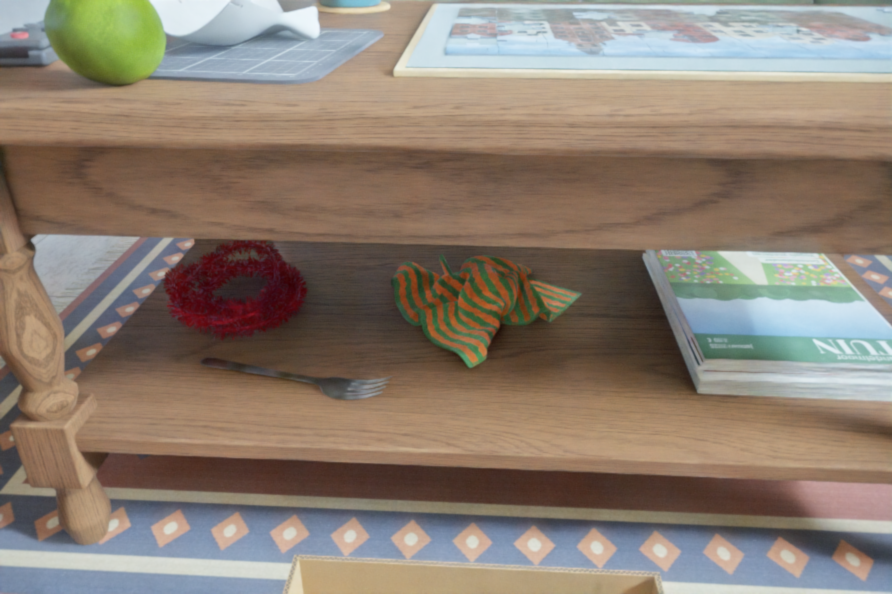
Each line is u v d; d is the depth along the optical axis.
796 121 0.451
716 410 0.694
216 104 0.471
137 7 0.475
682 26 0.703
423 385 0.730
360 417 0.684
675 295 0.819
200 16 0.669
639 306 0.873
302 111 0.467
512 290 0.825
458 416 0.686
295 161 0.535
